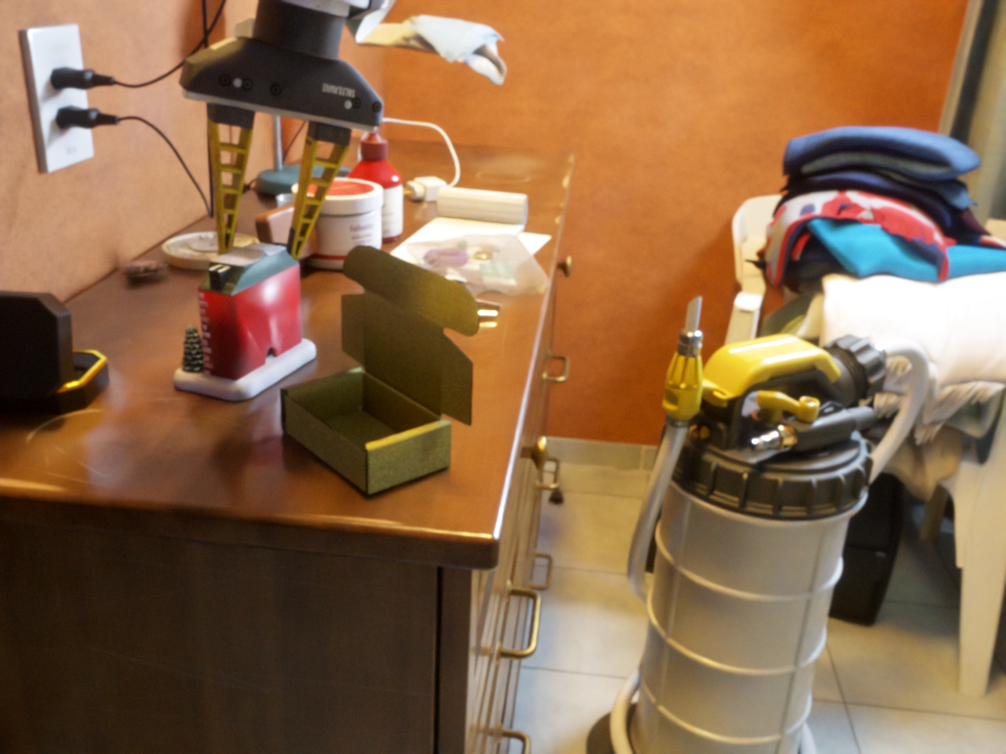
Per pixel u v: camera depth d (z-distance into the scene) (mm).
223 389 686
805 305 1824
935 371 1534
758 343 1246
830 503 1198
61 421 648
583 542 2118
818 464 1187
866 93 2025
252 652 615
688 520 1268
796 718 1368
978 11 1796
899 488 1850
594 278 2250
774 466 1178
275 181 1250
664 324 2275
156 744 657
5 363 622
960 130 1985
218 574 593
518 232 1137
